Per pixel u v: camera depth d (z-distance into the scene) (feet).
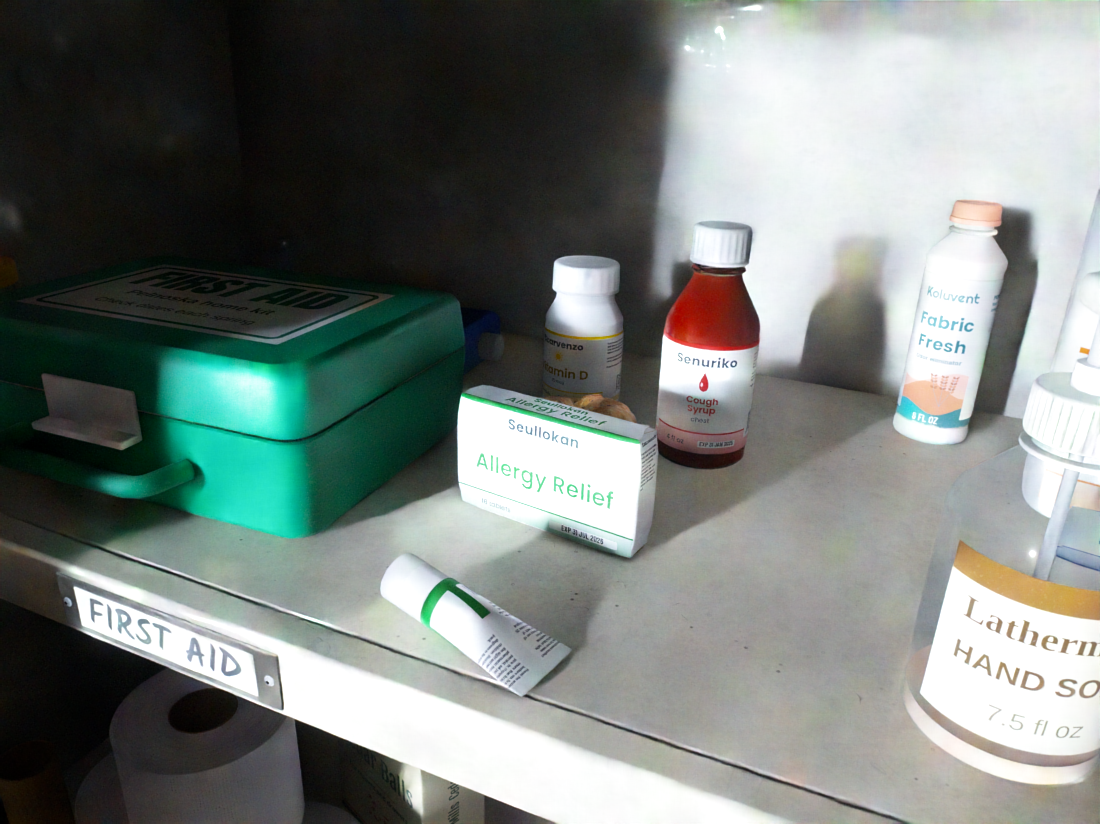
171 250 2.440
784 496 1.525
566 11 2.049
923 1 1.737
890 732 0.975
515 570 1.271
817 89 1.878
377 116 2.365
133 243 2.317
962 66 1.747
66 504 1.411
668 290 2.183
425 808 1.973
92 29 2.084
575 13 2.042
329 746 2.548
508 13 2.111
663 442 1.634
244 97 2.532
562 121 2.148
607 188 2.158
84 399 1.345
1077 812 0.871
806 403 1.969
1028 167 1.759
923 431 1.763
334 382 1.292
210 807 1.655
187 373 1.266
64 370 1.362
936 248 1.680
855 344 2.032
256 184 2.624
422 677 1.040
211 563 1.260
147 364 1.292
